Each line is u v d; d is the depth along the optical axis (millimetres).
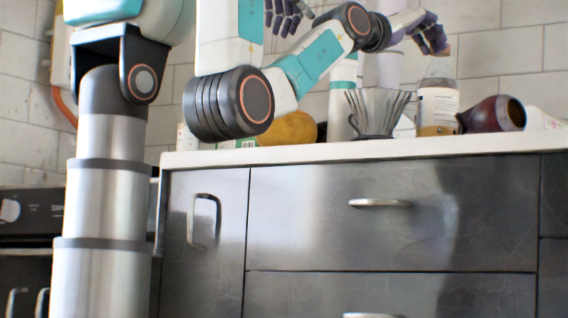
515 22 2975
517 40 2966
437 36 2346
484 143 2297
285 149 2542
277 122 2589
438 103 2531
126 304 2015
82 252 2013
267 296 2544
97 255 2009
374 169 2444
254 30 1960
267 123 1942
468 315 2293
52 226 2955
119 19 2087
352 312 2429
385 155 2410
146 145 3564
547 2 2936
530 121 2496
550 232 2226
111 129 2055
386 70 2646
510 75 2964
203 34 1958
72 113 3354
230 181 2634
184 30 2083
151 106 3573
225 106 1897
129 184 2046
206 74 1940
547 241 2227
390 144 2407
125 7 2042
